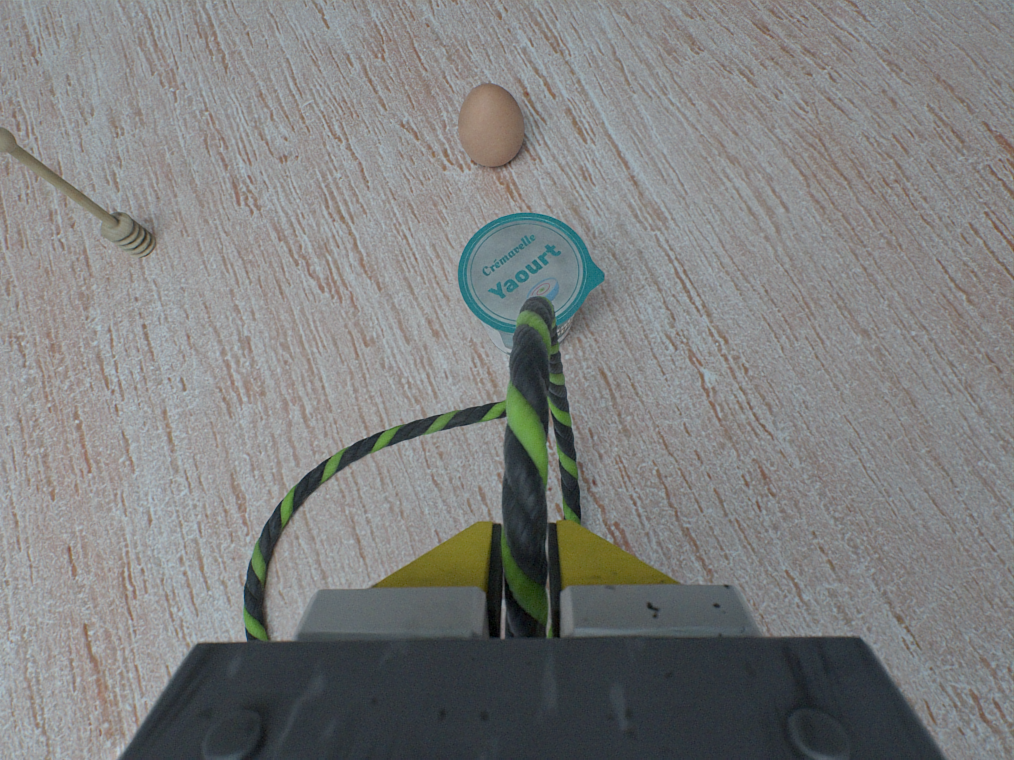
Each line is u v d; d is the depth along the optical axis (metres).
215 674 0.073
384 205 0.389
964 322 0.341
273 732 0.065
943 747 0.280
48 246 0.395
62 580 0.329
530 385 0.128
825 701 0.066
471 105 0.346
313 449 0.342
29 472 0.349
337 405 0.349
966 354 0.336
